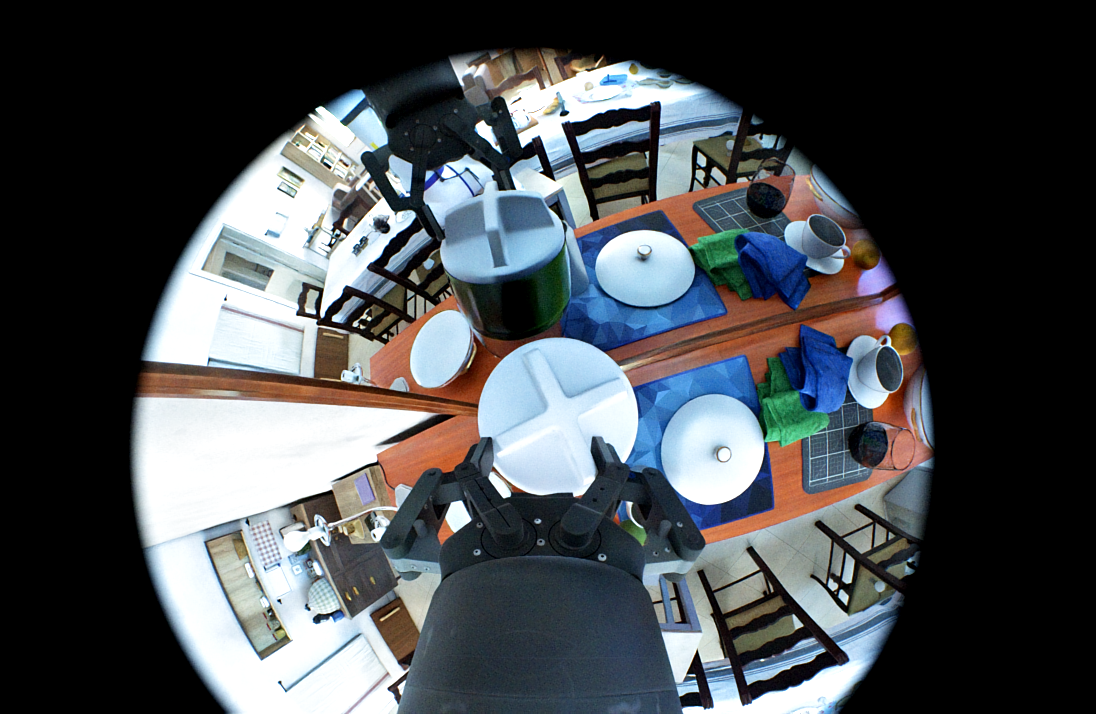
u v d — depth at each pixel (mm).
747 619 866
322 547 1700
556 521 99
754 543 1198
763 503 377
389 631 2271
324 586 1610
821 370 259
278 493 902
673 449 414
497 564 55
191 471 223
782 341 323
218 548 1071
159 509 254
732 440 363
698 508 429
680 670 618
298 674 1243
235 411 179
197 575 851
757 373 354
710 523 423
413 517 99
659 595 1469
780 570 1134
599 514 90
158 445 119
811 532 1032
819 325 282
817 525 992
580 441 144
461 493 136
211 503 473
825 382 257
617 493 113
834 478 307
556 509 105
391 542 86
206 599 850
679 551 84
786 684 425
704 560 1333
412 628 2511
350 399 227
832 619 949
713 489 390
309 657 1413
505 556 84
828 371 256
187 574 780
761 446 356
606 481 112
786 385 317
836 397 258
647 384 433
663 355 396
